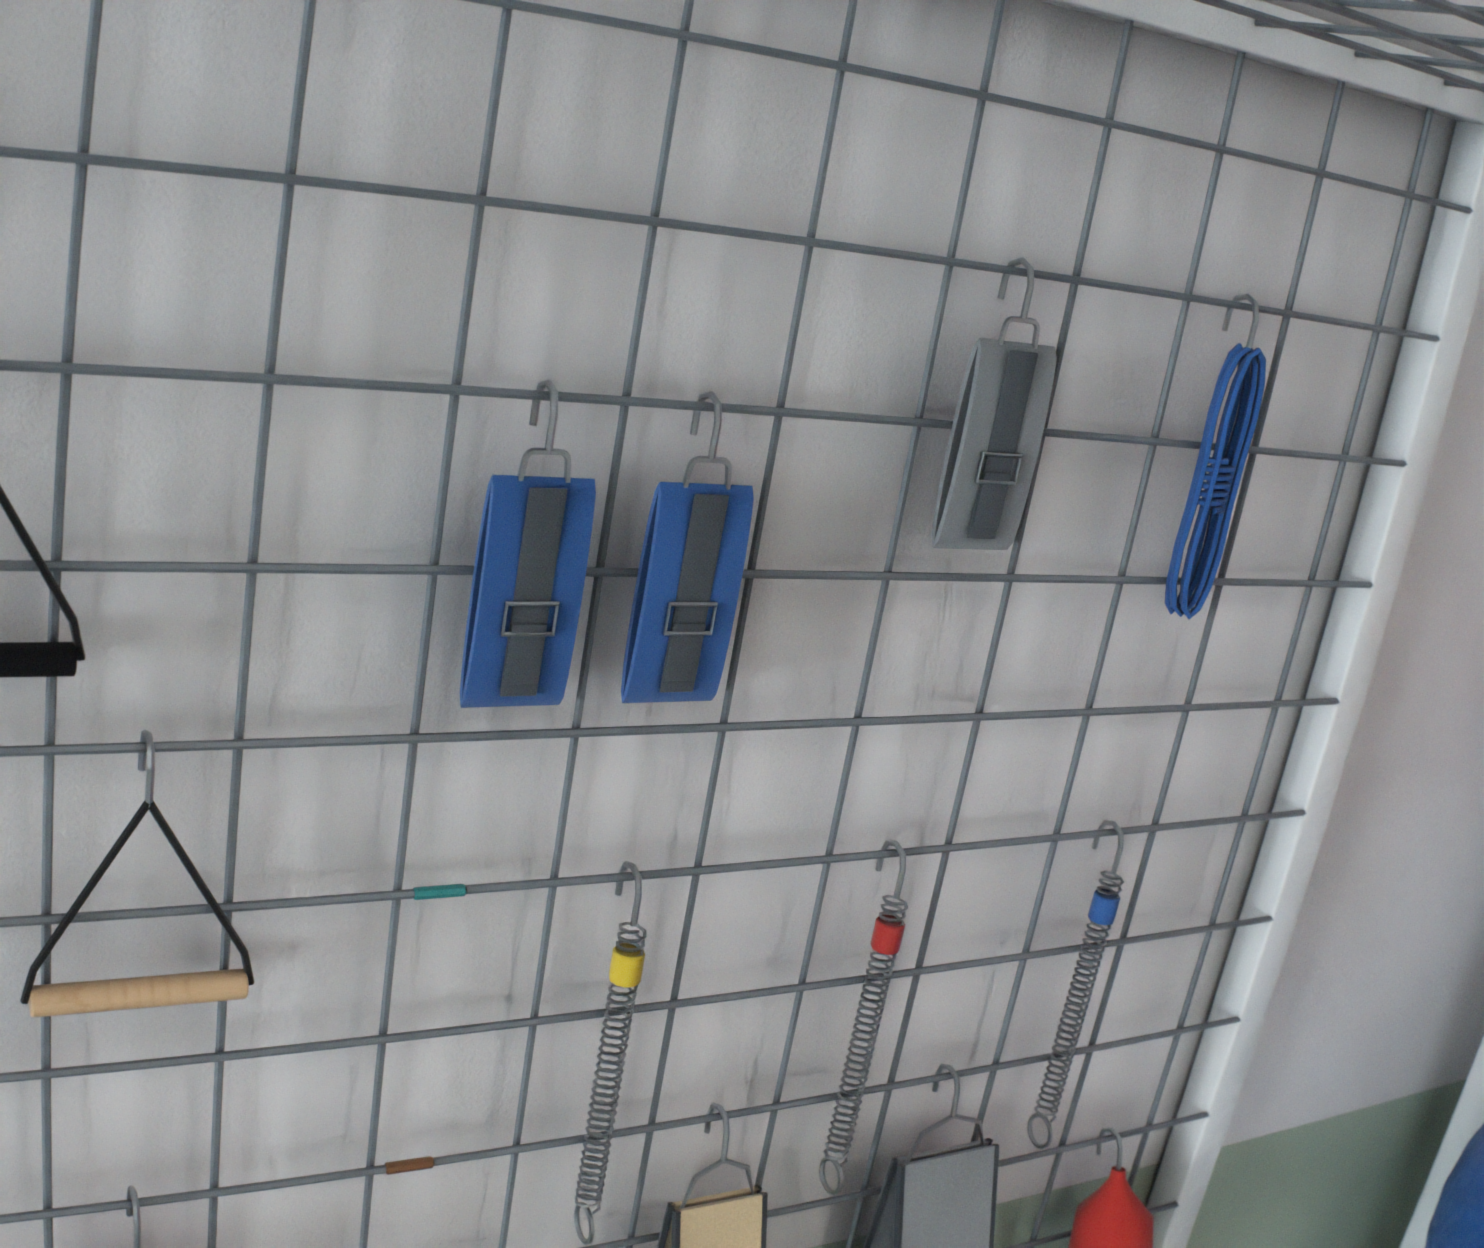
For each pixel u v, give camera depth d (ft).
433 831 3.223
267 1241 3.378
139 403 2.664
